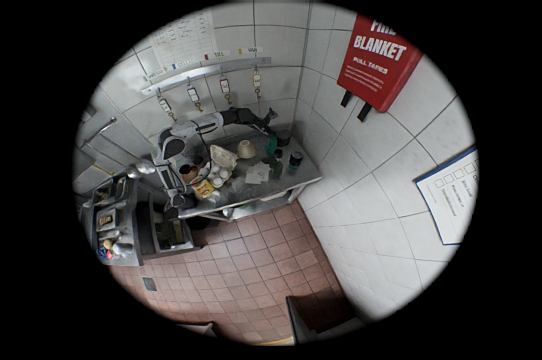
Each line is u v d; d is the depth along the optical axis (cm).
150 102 31.3
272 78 44.6
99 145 28.1
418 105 14.1
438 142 13.1
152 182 75.0
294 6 13.5
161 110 37.3
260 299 80.7
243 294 83.4
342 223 63.2
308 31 24.3
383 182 32.3
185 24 12.0
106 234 33.4
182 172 54.2
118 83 16.4
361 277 49.0
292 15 17.2
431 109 11.8
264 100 55.3
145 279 70.3
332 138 50.1
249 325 57.1
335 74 30.6
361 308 45.4
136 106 28.7
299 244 117.5
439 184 13.9
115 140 33.2
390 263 29.3
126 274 63.8
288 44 29.7
